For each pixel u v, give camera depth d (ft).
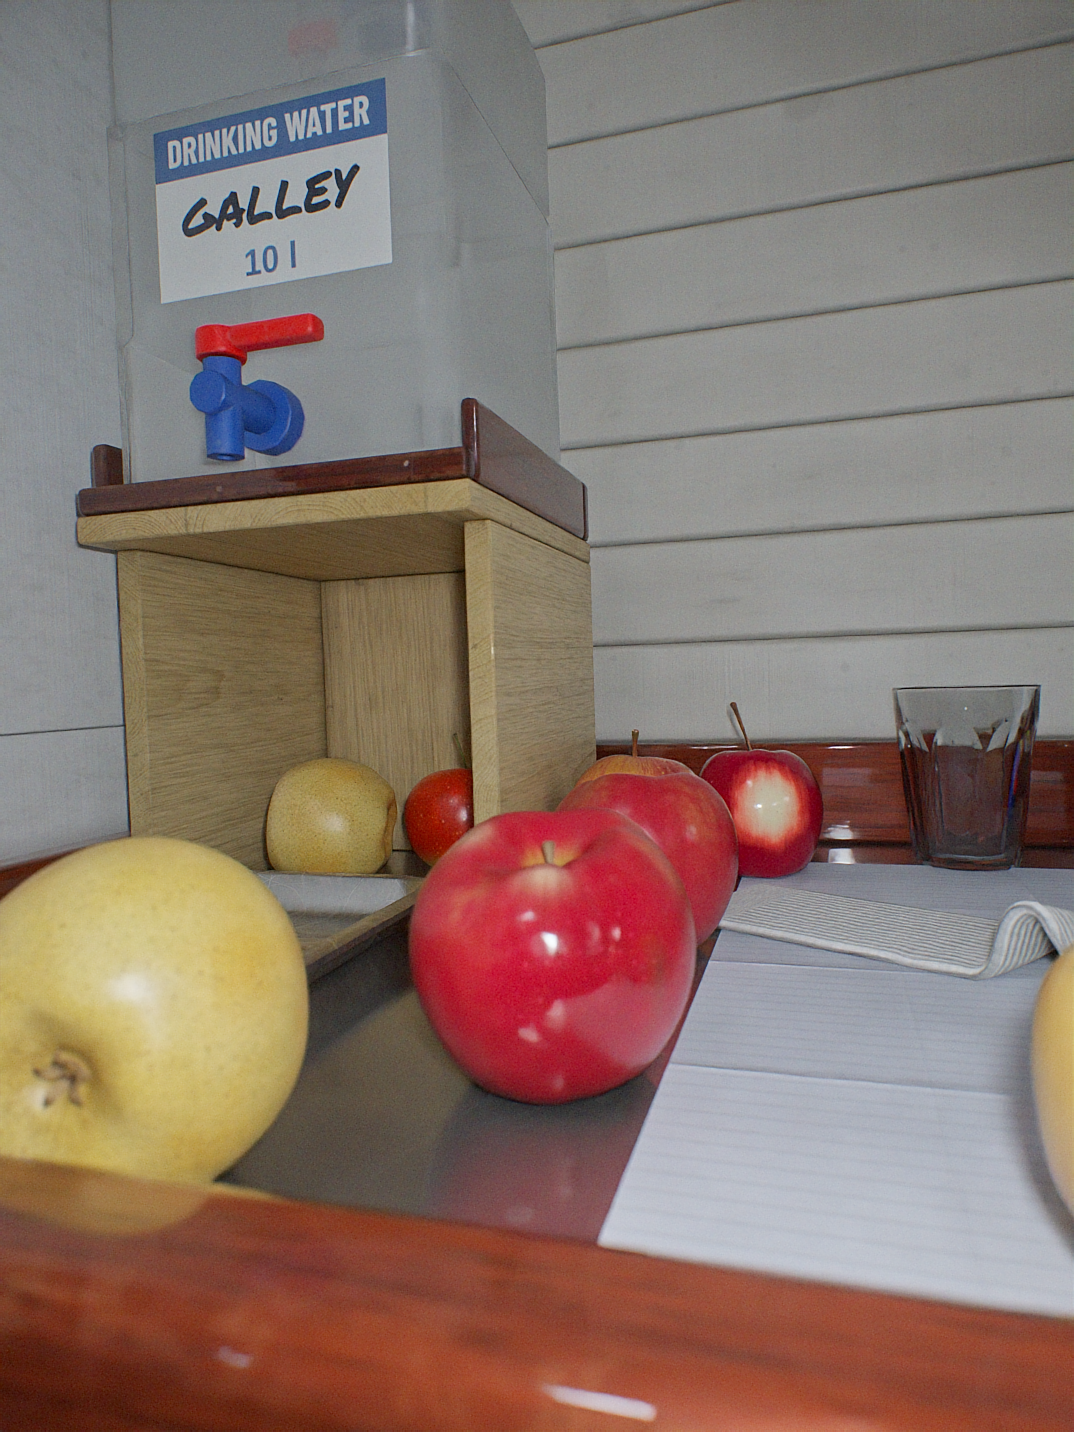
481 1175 0.730
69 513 1.648
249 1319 0.388
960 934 1.290
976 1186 0.691
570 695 1.846
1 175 1.524
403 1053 0.976
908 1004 1.069
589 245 2.226
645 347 2.194
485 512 1.399
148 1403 0.387
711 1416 0.330
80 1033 0.604
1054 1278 0.585
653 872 0.842
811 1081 0.876
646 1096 0.858
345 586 2.168
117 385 1.767
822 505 2.095
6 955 0.621
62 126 1.650
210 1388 0.379
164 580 1.672
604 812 0.930
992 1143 0.752
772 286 2.106
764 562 2.139
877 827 2.046
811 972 1.193
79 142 1.688
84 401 1.687
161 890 0.656
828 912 1.430
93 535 1.533
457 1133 0.799
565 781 1.798
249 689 1.913
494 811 1.435
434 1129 0.808
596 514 2.248
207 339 1.317
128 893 0.645
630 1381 0.345
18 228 1.555
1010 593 1.992
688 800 1.241
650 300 2.187
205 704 1.776
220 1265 0.417
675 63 2.146
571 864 0.833
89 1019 0.599
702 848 1.222
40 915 0.632
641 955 0.789
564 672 1.807
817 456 2.094
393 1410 0.357
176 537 1.507
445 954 0.799
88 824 1.676
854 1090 0.855
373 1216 0.453
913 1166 0.721
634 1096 0.859
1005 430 1.980
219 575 1.825
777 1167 0.726
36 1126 0.624
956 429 2.008
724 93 2.118
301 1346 0.375
